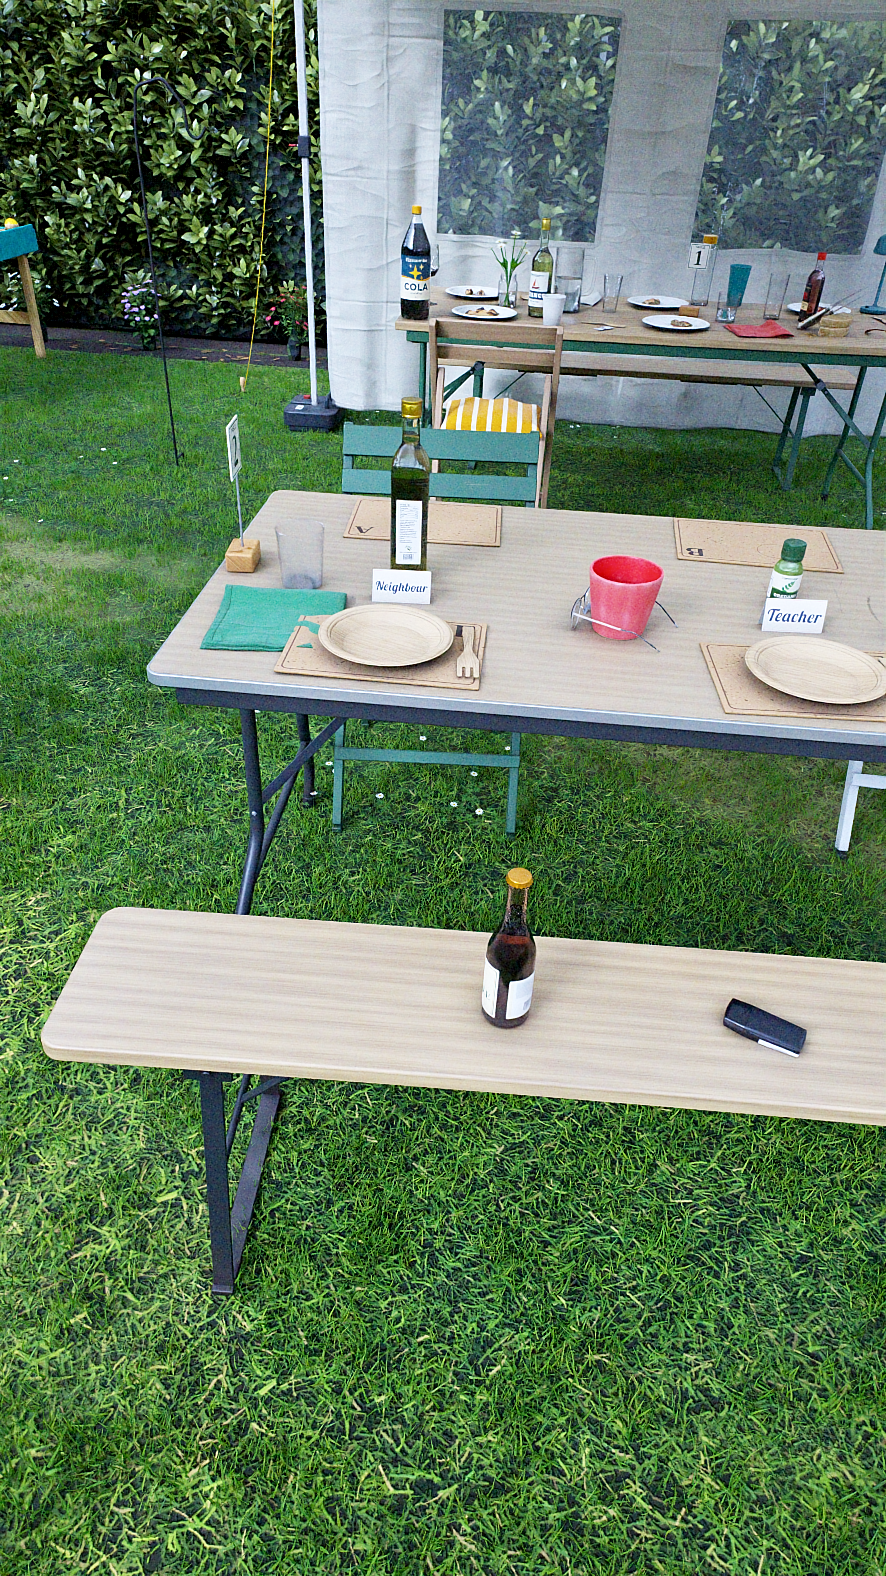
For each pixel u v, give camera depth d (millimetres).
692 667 1390
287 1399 1278
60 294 6435
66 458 4330
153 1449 1228
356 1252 1437
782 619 1488
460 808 2287
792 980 1297
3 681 2728
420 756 2195
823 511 4119
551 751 2553
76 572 3355
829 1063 1188
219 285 6210
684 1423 1274
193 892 2057
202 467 4316
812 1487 1225
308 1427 1251
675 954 1327
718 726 1278
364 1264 1423
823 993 1280
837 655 1402
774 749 1300
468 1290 1399
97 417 4801
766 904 2095
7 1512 1175
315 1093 1658
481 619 1492
